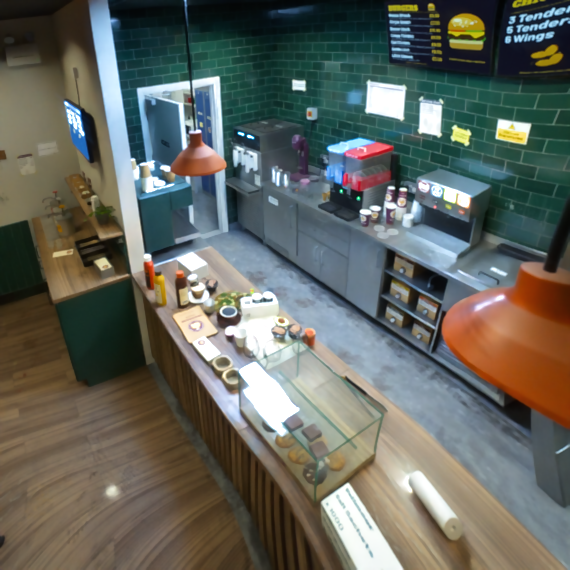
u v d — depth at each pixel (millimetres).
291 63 4626
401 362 2947
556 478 2159
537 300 672
